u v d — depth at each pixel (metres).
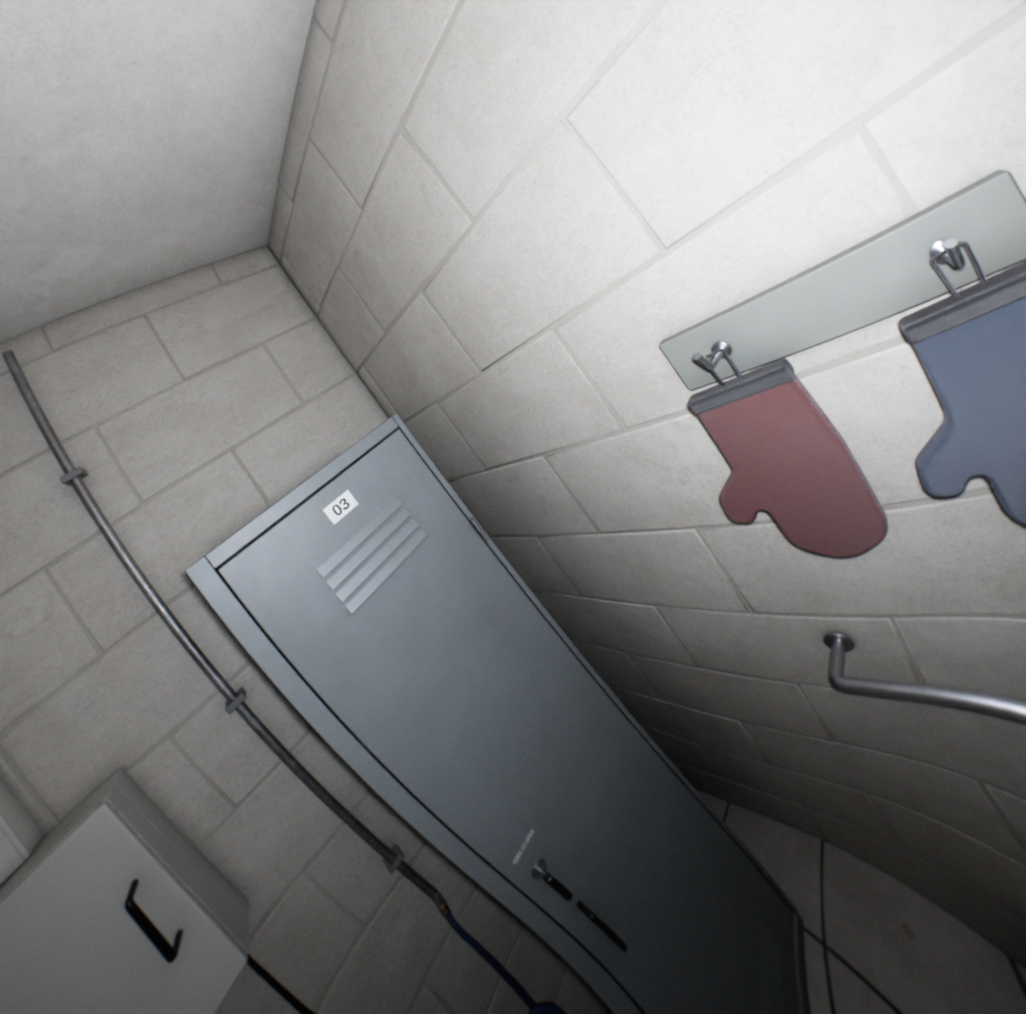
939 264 0.283
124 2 0.425
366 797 0.760
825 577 0.505
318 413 1.083
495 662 0.627
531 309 0.641
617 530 0.757
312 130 0.789
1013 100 0.216
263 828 0.640
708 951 0.565
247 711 0.694
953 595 0.388
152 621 0.709
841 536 0.405
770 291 0.392
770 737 0.747
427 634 0.591
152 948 0.432
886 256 0.309
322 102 0.728
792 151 0.337
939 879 0.597
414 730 0.521
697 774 1.063
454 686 0.577
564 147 0.482
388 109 0.633
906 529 0.404
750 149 0.359
